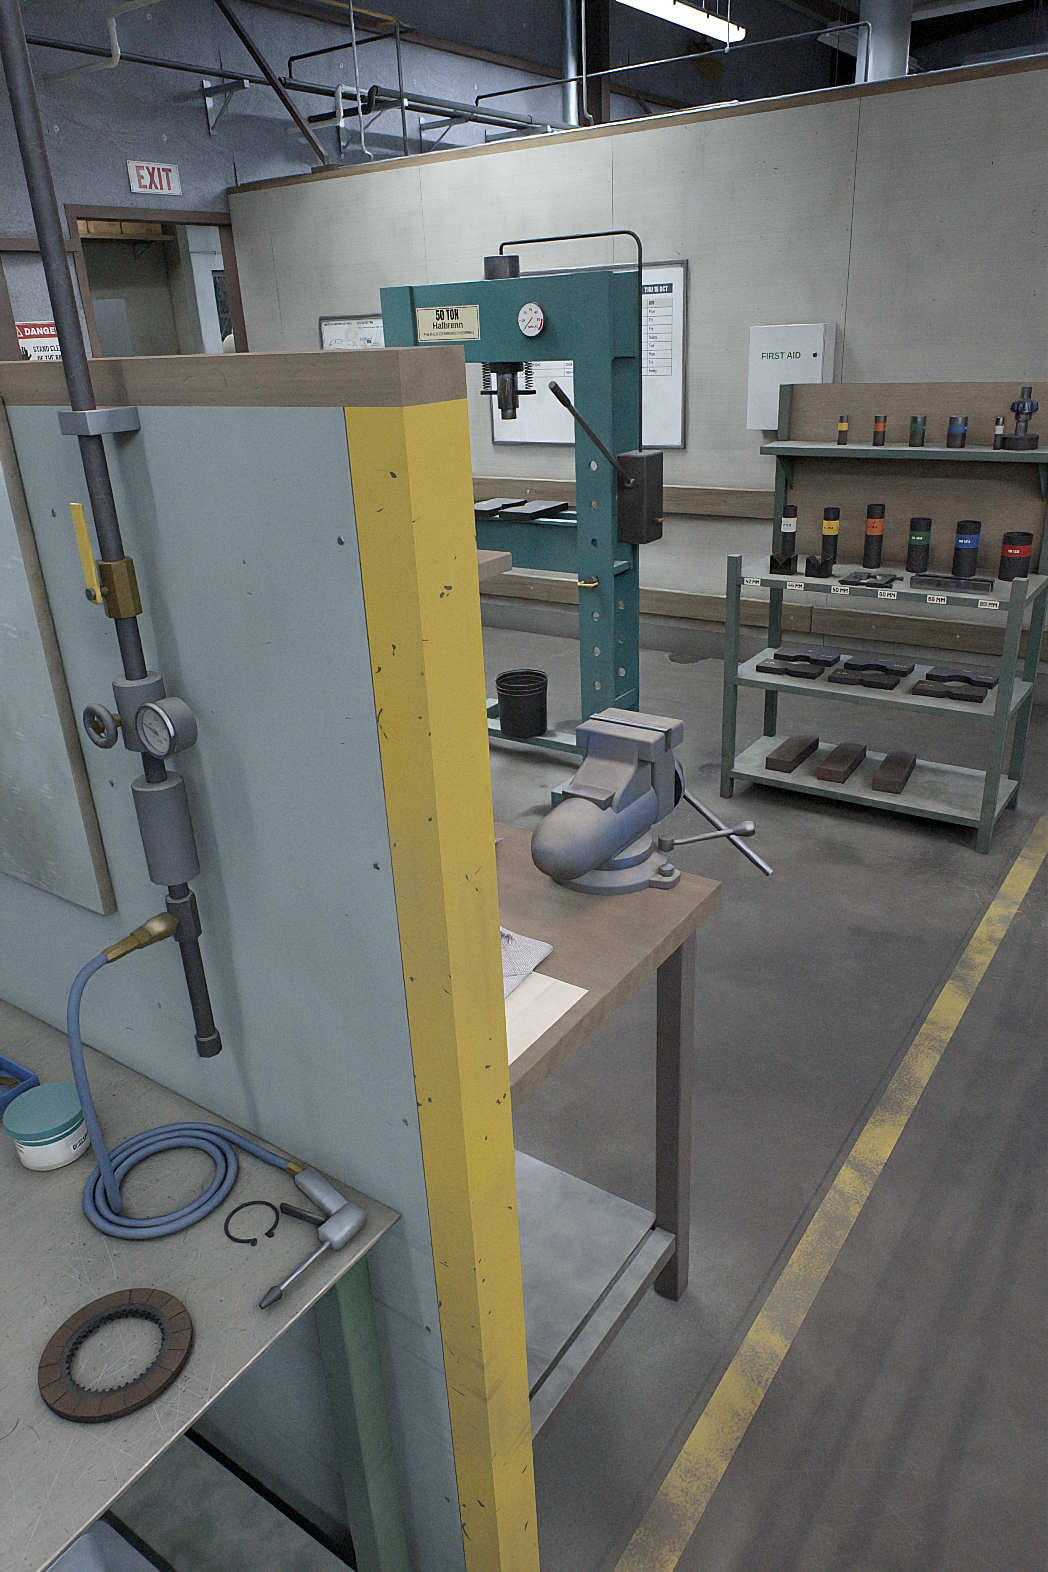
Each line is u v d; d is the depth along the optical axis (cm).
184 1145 130.7
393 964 105.3
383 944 105.1
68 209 592.8
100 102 597.2
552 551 418.0
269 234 665.7
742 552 560.6
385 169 602.5
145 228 825.2
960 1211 226.5
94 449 96.8
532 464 615.1
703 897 172.9
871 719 494.8
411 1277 123.8
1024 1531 167.4
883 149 459.5
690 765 454.9
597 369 378.1
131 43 604.8
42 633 117.6
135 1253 116.3
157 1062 141.4
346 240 634.4
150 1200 123.3
